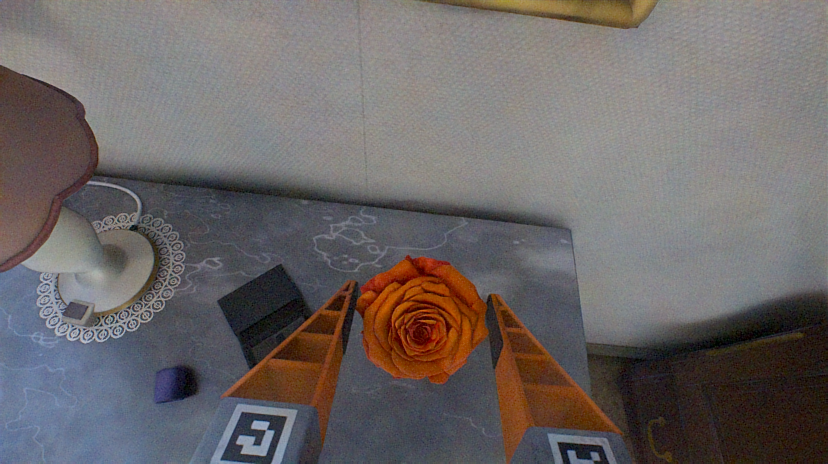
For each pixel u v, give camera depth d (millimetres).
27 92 244
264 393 125
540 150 391
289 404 107
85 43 316
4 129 219
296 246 456
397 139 396
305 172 466
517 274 461
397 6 266
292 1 269
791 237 500
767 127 333
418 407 383
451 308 153
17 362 372
